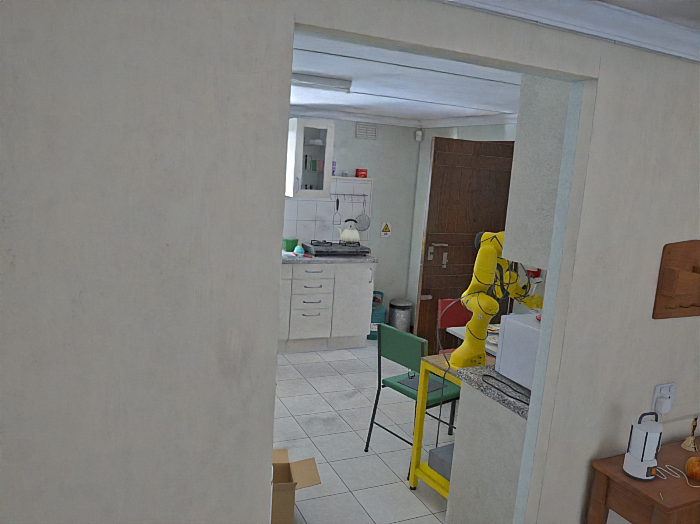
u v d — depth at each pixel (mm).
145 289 1297
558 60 1669
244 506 1504
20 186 1154
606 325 1964
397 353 3351
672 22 1750
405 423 4012
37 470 1268
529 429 2037
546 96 2046
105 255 1248
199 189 1307
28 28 1108
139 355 1318
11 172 1143
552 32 1642
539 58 1639
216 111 1291
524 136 2154
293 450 3522
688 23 1744
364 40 1469
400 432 3868
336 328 5410
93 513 1338
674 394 2193
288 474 2976
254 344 1433
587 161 1791
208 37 1254
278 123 1356
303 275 5169
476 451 2432
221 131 1304
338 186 5774
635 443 1925
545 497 1997
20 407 1229
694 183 2028
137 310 1298
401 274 6286
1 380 1204
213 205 1327
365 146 5826
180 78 1246
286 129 1366
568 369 1924
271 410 1486
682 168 1985
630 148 1859
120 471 1348
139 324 1305
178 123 1261
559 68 1676
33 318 1209
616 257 1923
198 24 1240
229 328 1398
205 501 1454
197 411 1402
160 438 1375
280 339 5189
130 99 1211
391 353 3396
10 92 1116
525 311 4623
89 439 1304
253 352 1435
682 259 2057
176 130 1262
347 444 3649
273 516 2720
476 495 2432
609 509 2168
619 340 2008
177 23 1222
